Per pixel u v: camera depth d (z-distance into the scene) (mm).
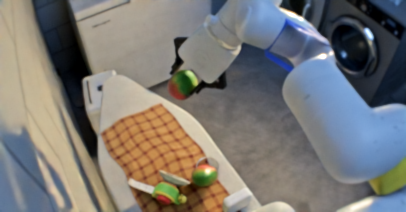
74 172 913
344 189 1932
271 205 647
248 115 2292
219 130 2208
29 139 499
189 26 2192
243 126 2232
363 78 2155
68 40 2359
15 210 281
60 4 2106
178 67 740
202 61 671
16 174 342
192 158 1057
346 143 336
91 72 2031
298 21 529
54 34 2245
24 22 1053
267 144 2143
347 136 338
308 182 1967
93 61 1942
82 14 1667
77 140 1604
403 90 2486
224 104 2351
